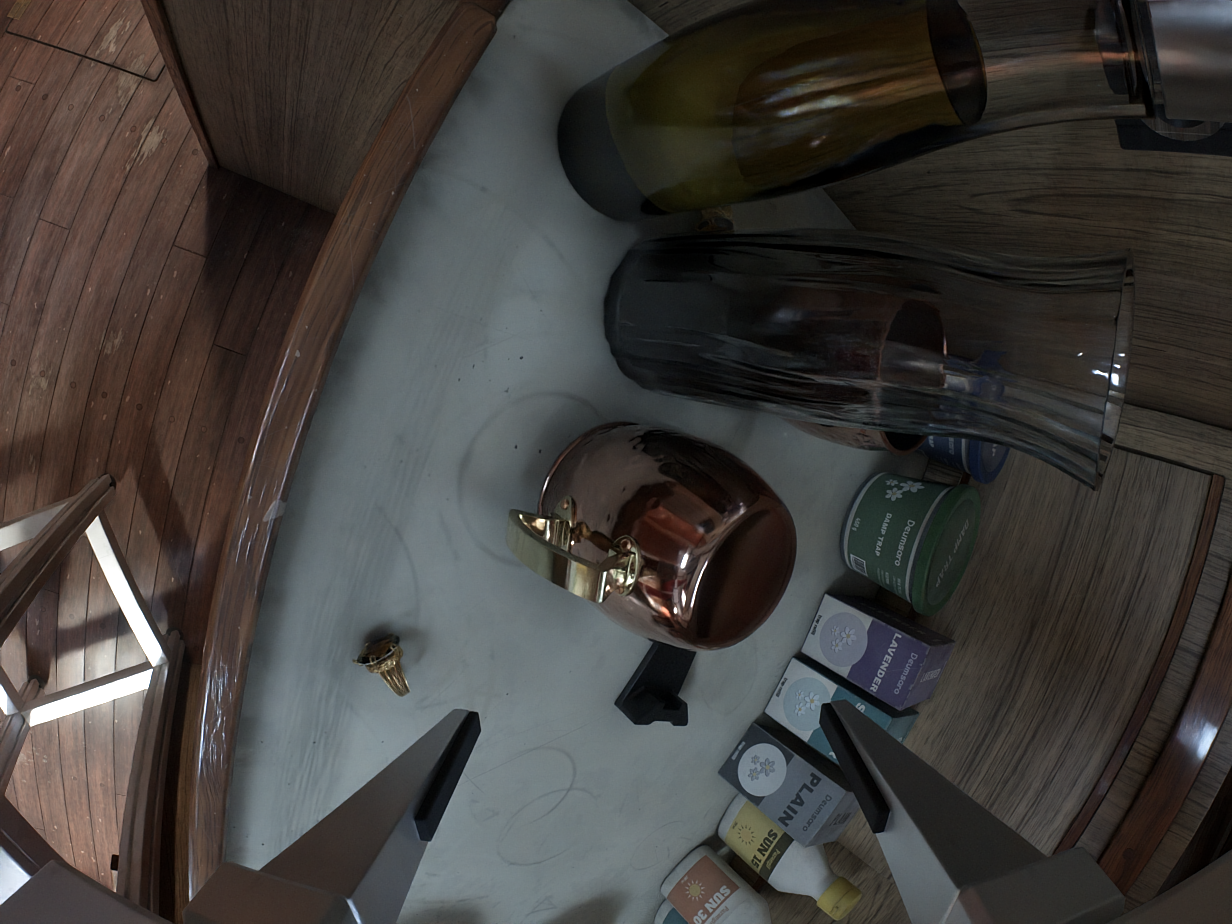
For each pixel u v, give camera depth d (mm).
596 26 203
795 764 376
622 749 339
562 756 310
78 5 450
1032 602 370
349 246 152
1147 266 193
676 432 234
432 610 239
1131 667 284
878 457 420
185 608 873
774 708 420
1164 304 207
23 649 672
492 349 224
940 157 226
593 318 246
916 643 351
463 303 212
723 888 399
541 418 245
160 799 511
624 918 425
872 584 477
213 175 720
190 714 762
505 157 202
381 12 260
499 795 292
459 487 232
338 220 150
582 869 360
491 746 278
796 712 403
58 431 670
